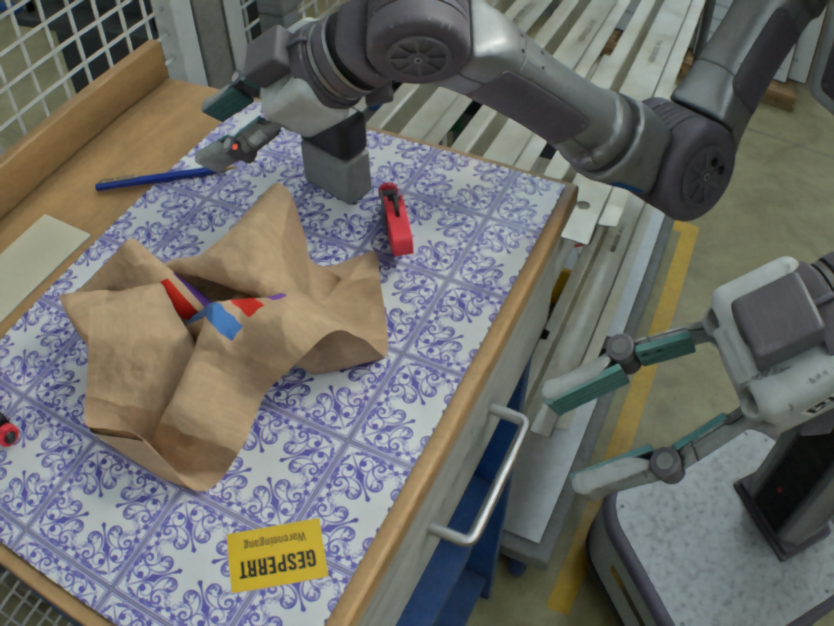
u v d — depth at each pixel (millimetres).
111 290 517
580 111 544
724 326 340
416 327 552
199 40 1018
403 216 571
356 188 636
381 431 493
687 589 1181
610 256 1349
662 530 1258
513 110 536
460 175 670
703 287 2001
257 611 410
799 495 1127
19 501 455
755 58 609
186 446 461
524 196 649
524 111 537
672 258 2078
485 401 590
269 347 438
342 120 532
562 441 1454
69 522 446
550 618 1413
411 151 695
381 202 624
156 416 487
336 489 464
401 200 584
